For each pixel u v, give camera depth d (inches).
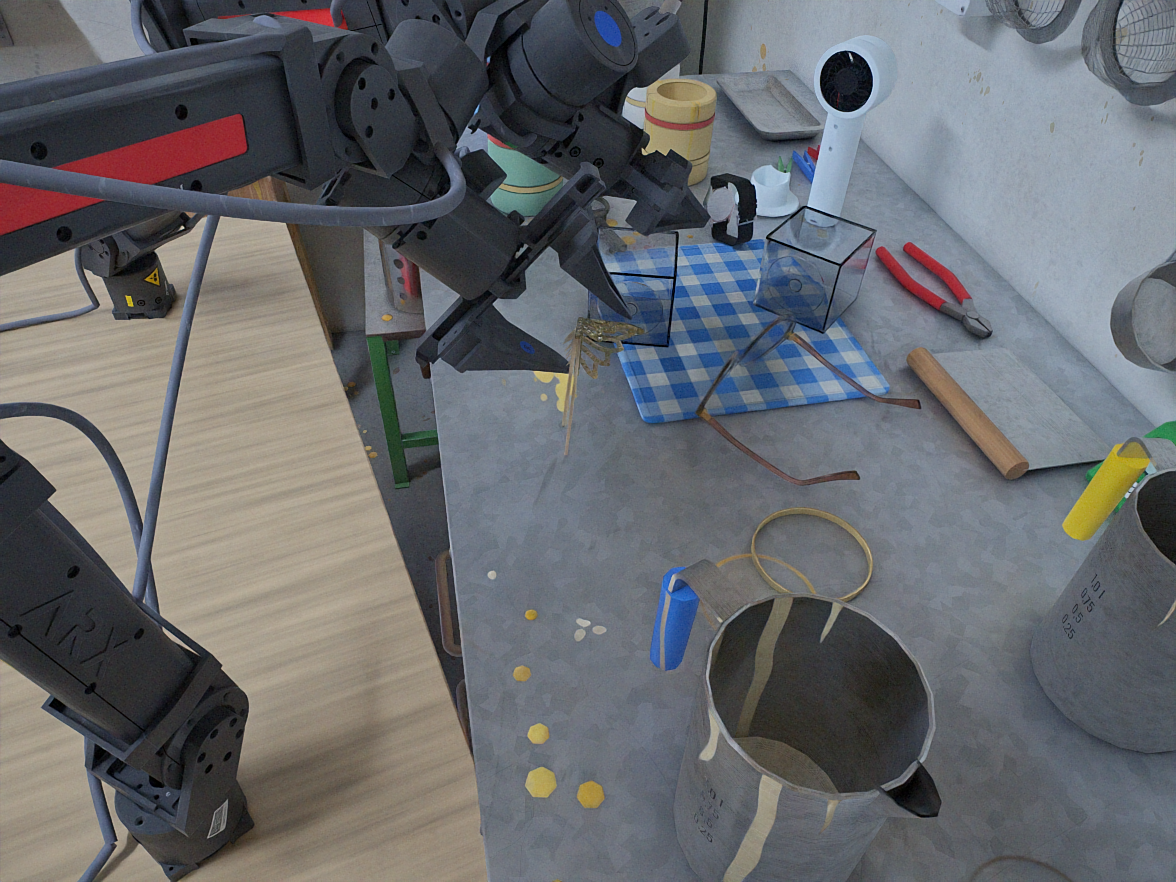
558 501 25.02
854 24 43.67
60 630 14.13
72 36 63.65
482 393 28.55
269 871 20.38
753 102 47.06
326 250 79.83
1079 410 28.58
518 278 21.19
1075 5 27.45
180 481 29.69
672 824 18.22
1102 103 28.73
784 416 28.03
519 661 21.06
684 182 24.10
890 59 32.49
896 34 40.10
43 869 20.30
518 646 21.37
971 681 20.93
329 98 15.41
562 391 28.68
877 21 41.55
